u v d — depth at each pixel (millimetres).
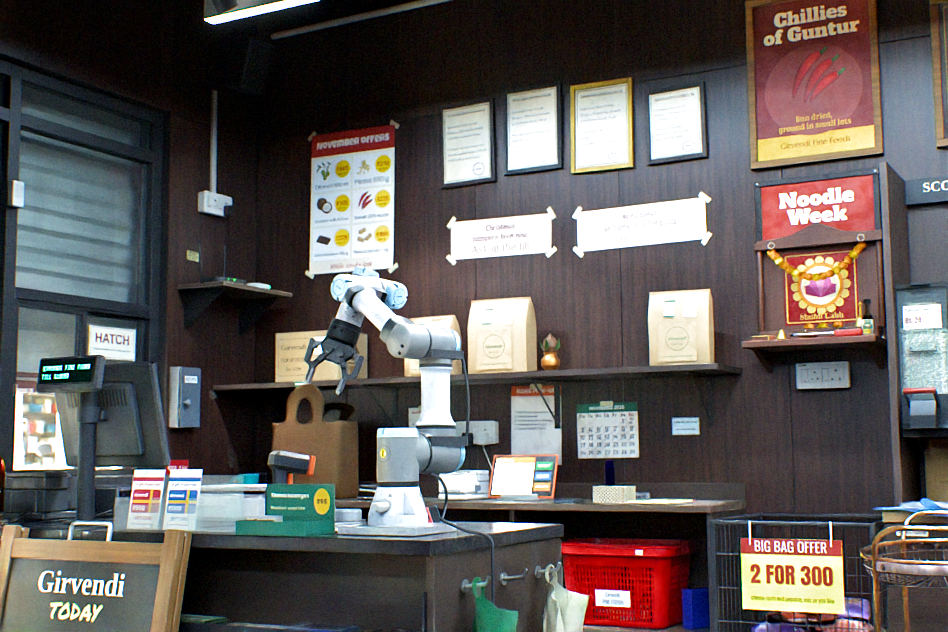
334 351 2932
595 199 4650
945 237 4020
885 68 4179
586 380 4599
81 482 3117
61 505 3302
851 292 4149
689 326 4218
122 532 2784
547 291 4711
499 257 4825
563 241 4698
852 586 4073
